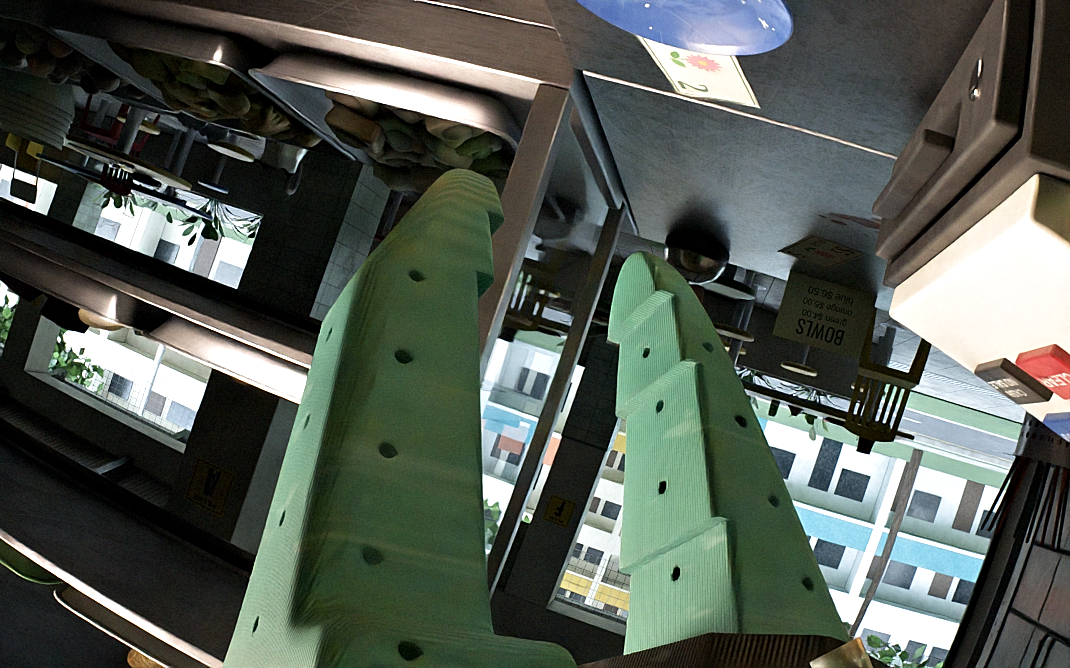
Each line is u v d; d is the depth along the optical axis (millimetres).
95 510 930
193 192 9598
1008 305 356
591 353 7600
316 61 806
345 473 71
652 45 564
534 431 1030
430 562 67
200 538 935
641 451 102
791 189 751
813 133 604
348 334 82
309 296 4309
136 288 760
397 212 8545
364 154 1081
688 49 503
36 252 805
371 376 78
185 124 1363
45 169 10057
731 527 84
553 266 7967
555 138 667
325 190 4401
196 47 850
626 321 111
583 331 1038
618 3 496
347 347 81
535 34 688
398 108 811
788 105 572
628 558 95
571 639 7101
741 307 5744
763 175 744
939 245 409
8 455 993
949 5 365
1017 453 917
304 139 1050
